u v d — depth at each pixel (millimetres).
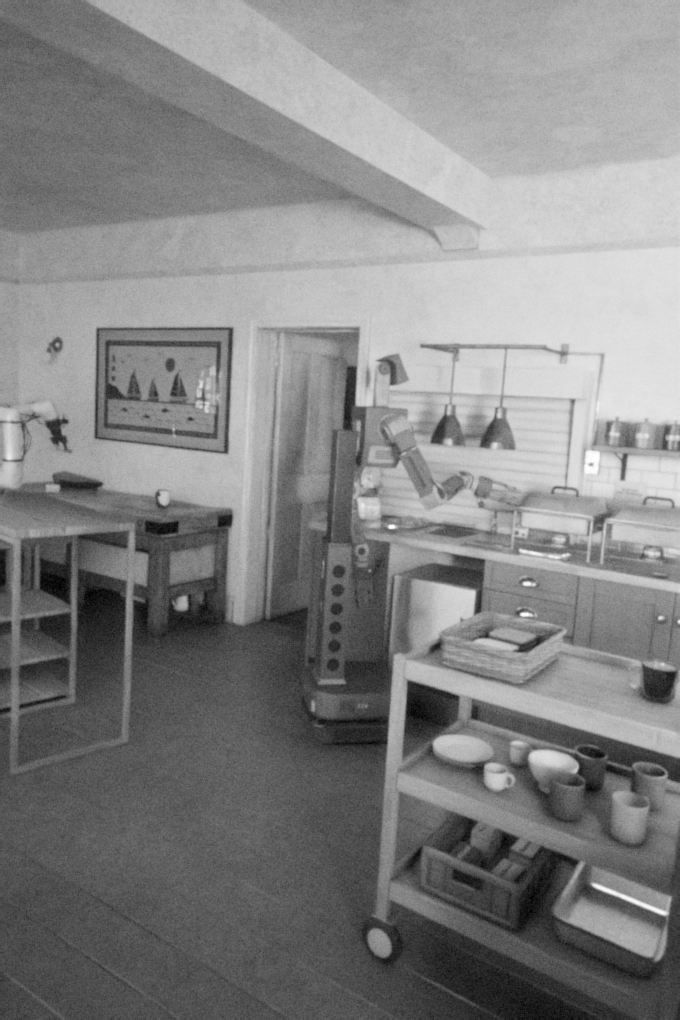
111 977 2046
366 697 3426
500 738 2356
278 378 5179
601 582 3284
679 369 3590
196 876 2483
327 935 2249
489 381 3936
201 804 2915
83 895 2363
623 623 3252
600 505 3503
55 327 6141
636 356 3691
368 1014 1973
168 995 1996
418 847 2256
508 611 3538
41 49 2836
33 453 6421
